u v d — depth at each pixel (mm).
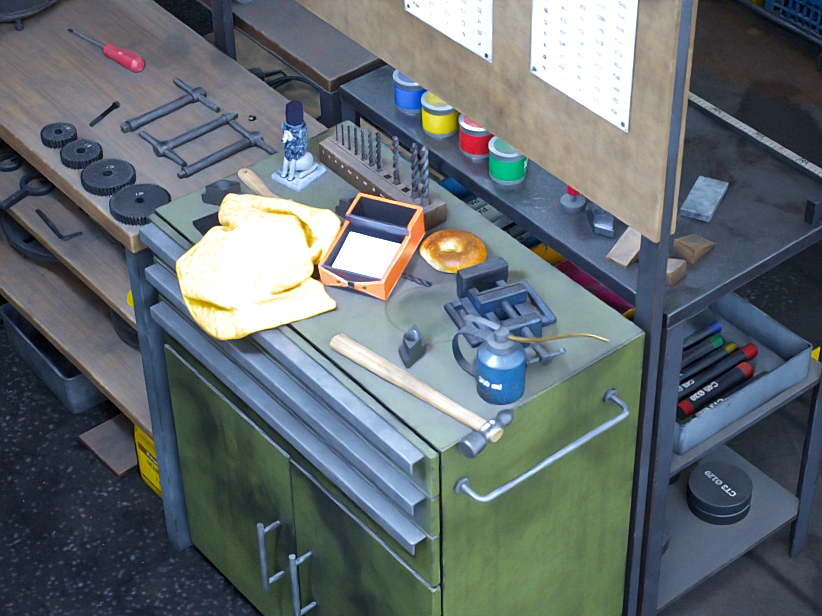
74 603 3581
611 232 3025
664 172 2671
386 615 3027
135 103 3438
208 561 3655
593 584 3166
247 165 3288
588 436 2812
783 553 3652
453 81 2992
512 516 2885
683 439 3166
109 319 3786
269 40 3513
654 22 2539
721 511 3524
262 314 2899
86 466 3858
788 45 5023
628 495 3088
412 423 2715
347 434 2834
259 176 3179
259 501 3252
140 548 3684
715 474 3578
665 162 2659
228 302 2901
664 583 3439
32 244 3829
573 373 2792
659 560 3289
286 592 3336
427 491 2720
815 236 3056
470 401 2748
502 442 2760
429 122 3245
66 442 3913
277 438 3075
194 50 3571
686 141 3238
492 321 2845
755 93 4855
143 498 3786
